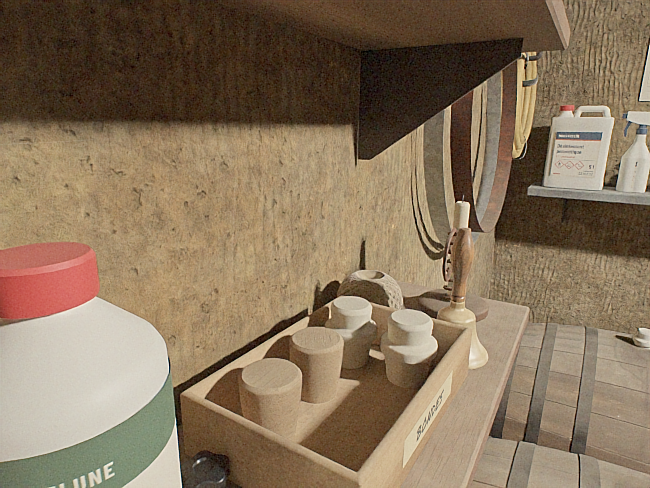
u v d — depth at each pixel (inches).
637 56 59.00
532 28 18.19
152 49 13.09
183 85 14.28
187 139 14.76
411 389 17.98
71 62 11.17
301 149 20.76
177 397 16.14
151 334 7.55
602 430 46.61
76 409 5.91
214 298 17.06
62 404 5.85
